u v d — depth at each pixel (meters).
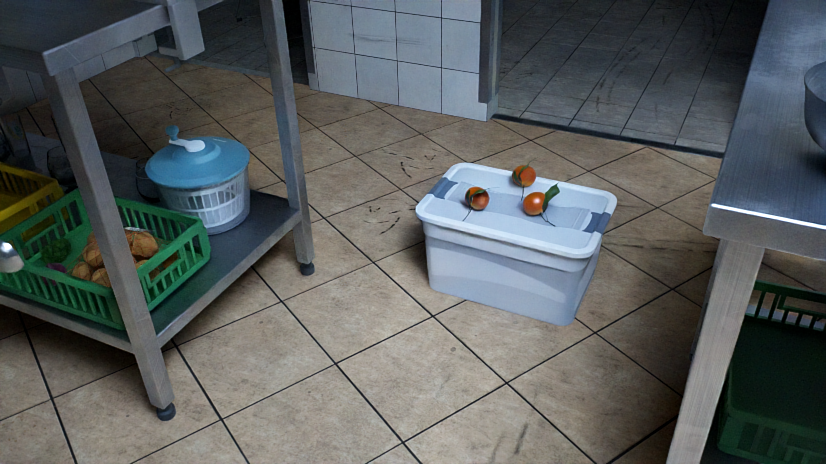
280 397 1.733
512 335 1.890
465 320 1.942
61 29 1.222
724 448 1.321
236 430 1.654
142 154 2.776
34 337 1.934
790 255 2.144
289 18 4.082
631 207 2.381
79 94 1.245
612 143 2.752
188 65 3.526
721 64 3.359
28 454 1.618
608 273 2.095
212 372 1.808
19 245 1.751
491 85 2.877
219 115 3.049
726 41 3.596
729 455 1.329
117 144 2.850
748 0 4.109
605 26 3.831
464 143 2.785
